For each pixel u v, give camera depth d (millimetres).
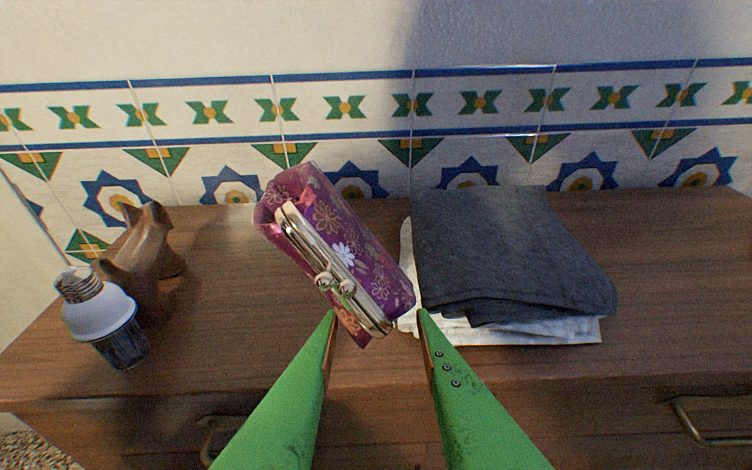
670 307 353
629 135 523
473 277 309
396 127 507
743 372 294
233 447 99
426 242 362
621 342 320
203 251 456
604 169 556
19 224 582
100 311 268
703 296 364
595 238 454
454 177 557
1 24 423
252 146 518
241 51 447
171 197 565
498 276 309
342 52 451
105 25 426
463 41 447
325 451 395
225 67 458
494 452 96
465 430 104
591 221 488
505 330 315
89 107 478
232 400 299
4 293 694
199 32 433
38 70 454
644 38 451
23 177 538
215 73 462
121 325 282
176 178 546
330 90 474
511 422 106
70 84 460
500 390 301
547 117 504
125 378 304
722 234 453
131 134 502
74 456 389
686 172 563
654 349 313
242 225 506
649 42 454
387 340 330
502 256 332
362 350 321
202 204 575
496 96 484
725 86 484
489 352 315
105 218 586
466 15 430
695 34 449
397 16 429
